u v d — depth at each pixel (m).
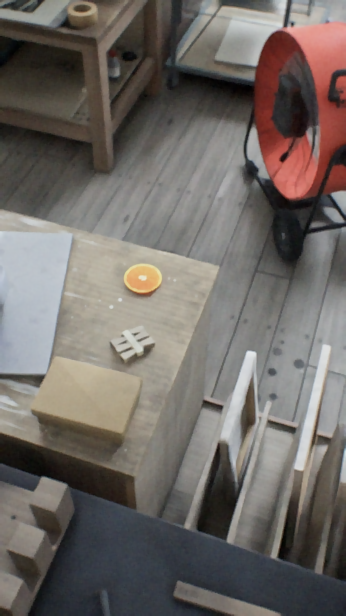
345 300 2.434
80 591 0.904
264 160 2.764
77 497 0.993
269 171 2.717
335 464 1.300
